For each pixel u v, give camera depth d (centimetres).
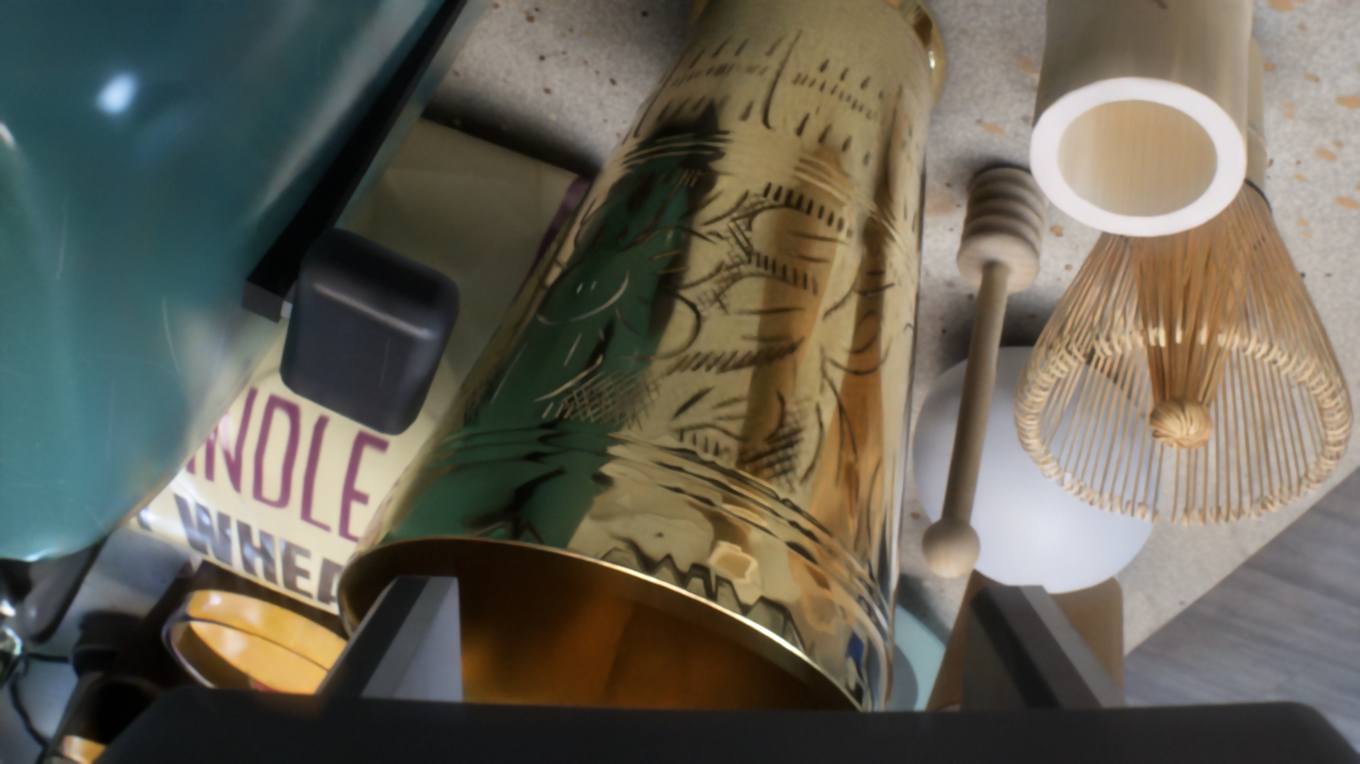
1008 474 35.2
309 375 20.2
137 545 71.4
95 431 18.3
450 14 23.7
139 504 21.8
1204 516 26.2
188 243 16.8
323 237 18.9
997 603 16.0
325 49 17.9
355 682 13.6
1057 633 14.9
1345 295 34.5
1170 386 24.7
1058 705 13.0
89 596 80.0
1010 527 35.5
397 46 21.7
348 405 20.5
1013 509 35.3
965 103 34.2
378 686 13.5
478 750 10.0
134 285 16.3
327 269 18.6
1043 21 31.7
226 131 16.2
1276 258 24.4
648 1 35.0
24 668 94.9
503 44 37.6
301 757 9.9
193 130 15.5
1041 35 32.0
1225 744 9.8
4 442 18.8
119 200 15.1
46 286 15.4
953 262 38.2
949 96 34.2
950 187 36.3
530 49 37.4
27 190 14.2
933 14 32.6
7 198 14.3
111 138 14.5
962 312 39.4
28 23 13.5
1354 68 29.8
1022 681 13.9
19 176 14.0
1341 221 32.9
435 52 23.9
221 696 10.7
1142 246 24.8
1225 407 27.1
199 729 10.2
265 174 17.9
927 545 28.6
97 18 14.0
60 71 13.8
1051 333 24.5
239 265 19.0
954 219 37.0
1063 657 14.2
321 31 17.5
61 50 13.8
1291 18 29.5
